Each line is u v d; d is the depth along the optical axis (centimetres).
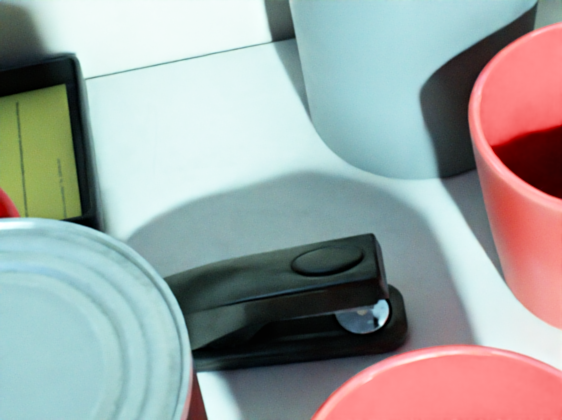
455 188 58.4
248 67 65.7
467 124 56.3
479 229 56.5
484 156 46.7
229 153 61.5
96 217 56.9
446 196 58.1
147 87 65.4
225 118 63.2
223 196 59.5
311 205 58.5
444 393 41.7
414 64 52.9
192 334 51.0
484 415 42.1
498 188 46.7
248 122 62.9
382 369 40.5
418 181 58.9
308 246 51.0
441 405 42.0
